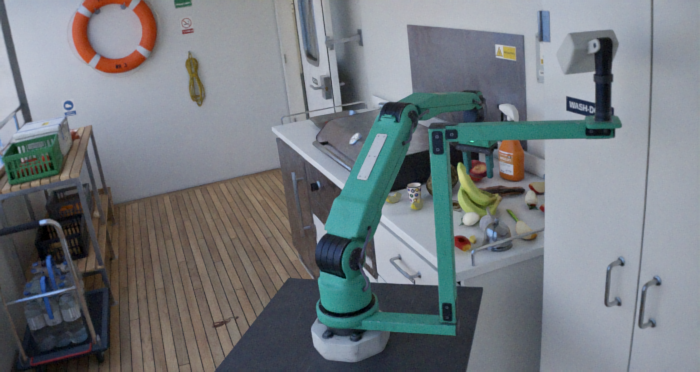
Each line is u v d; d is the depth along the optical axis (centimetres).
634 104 108.3
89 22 478.1
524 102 210.8
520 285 163.7
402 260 190.3
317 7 352.0
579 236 133.8
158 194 542.9
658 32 98.3
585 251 132.8
